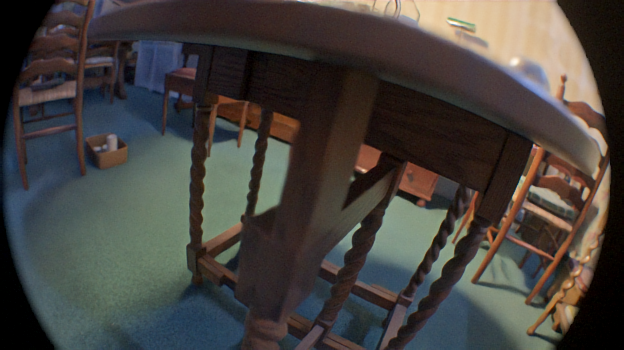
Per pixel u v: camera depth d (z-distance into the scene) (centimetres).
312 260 17.1
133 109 229.3
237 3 7.5
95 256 70.5
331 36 7.1
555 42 119.3
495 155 30.4
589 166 8.6
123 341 49.1
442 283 38.5
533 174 81.3
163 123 180.5
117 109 220.0
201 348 57.3
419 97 33.9
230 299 76.4
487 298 94.9
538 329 73.5
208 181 140.2
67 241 69.5
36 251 57.1
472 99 7.0
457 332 76.3
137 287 67.6
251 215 90.6
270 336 20.3
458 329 77.7
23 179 76.1
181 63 276.4
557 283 85.9
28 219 66.3
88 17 76.0
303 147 13.0
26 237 58.8
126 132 173.7
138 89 318.3
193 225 66.4
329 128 12.0
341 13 6.8
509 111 6.9
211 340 60.7
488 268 117.6
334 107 11.7
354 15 6.7
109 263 70.9
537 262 129.6
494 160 30.6
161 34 9.1
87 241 74.5
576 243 103.2
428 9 167.8
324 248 18.3
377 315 82.2
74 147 131.4
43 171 97.5
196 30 8.3
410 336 44.4
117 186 111.5
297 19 7.2
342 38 7.1
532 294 88.2
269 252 16.0
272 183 155.9
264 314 18.1
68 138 139.6
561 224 77.4
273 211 18.4
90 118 183.3
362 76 12.1
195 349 56.3
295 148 13.3
